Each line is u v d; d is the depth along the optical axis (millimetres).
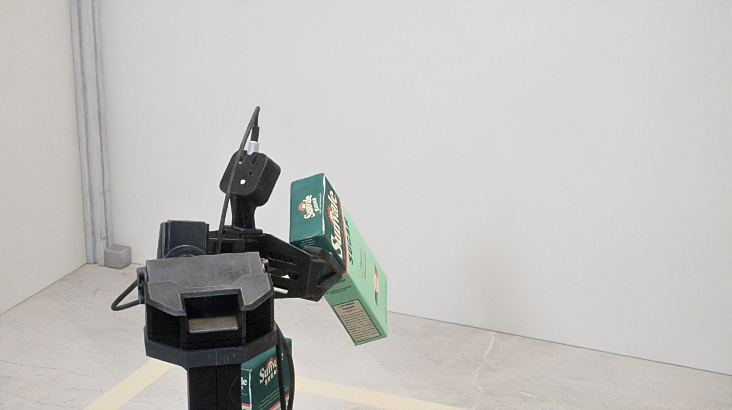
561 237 2308
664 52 2166
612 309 2308
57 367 2302
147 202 2586
